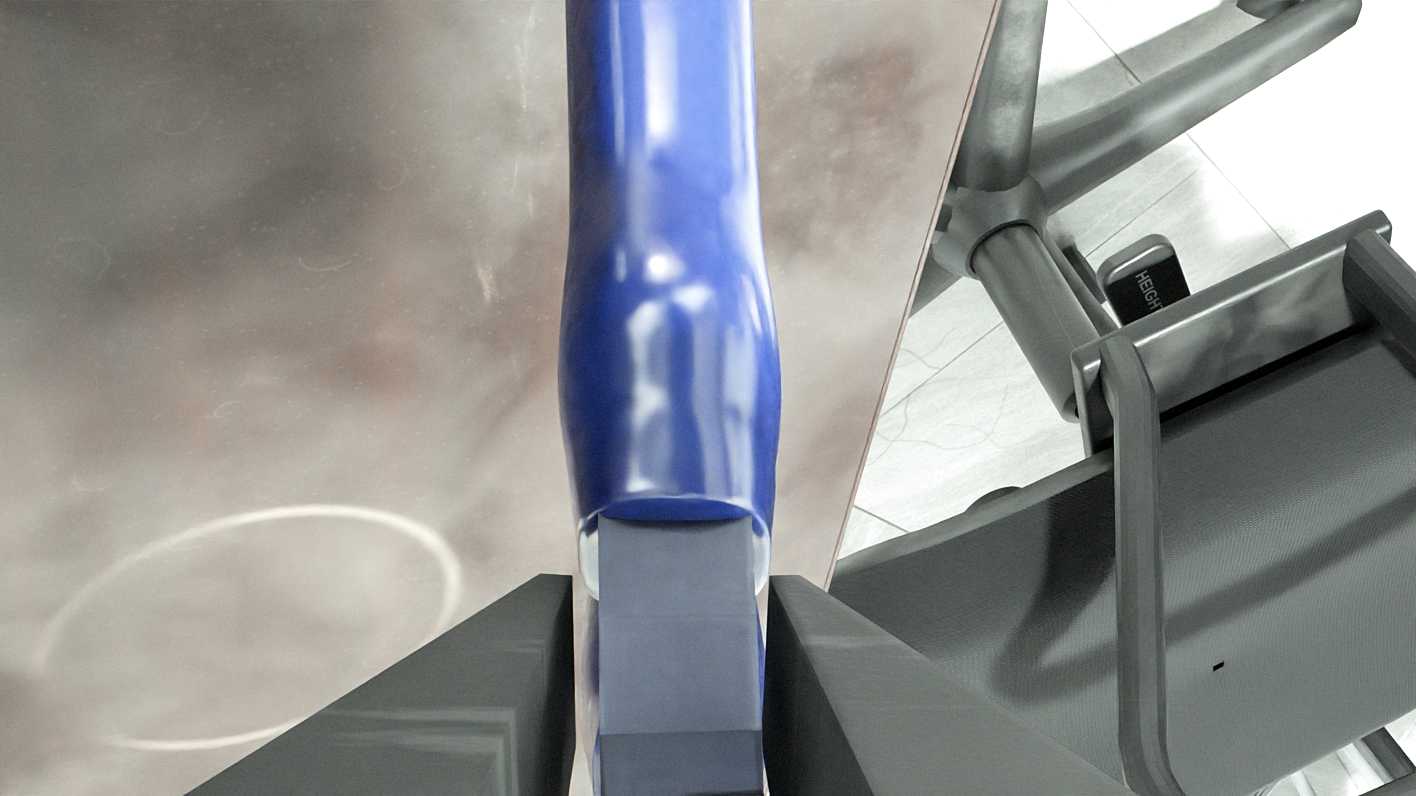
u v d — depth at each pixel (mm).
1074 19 1450
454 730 79
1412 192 1886
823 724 87
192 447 276
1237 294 1020
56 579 285
